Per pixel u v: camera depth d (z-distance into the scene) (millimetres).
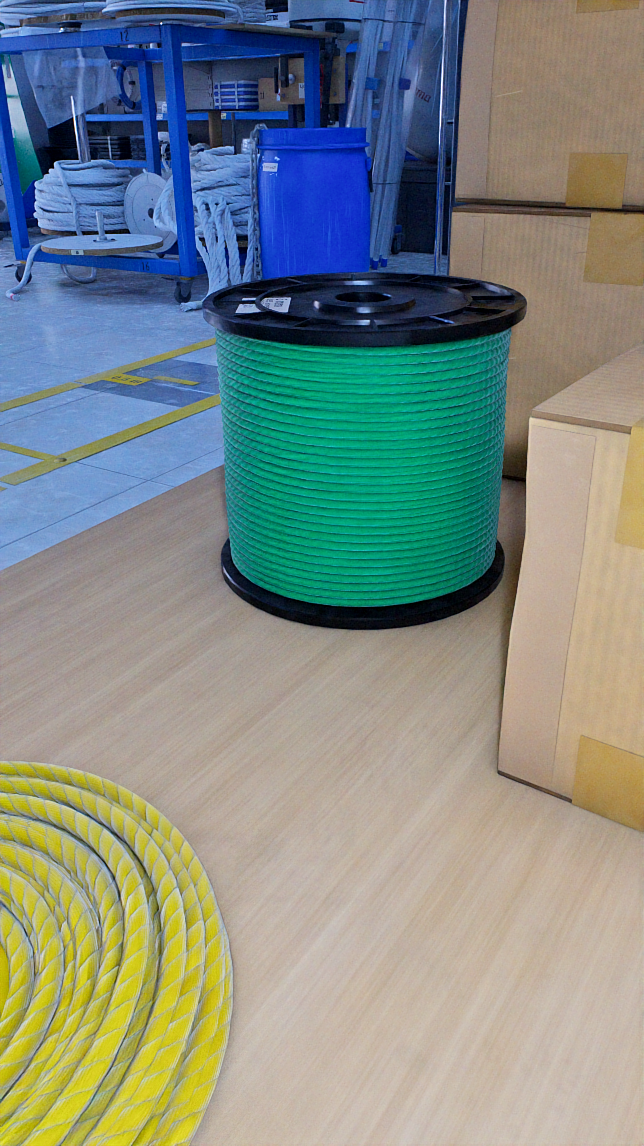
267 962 371
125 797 439
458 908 395
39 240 4337
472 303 601
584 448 377
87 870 398
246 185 2828
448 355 545
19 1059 321
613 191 717
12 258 3796
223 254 2780
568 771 445
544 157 740
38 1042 330
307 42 2981
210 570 691
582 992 357
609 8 671
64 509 1362
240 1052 336
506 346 592
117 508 1363
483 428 588
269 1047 338
